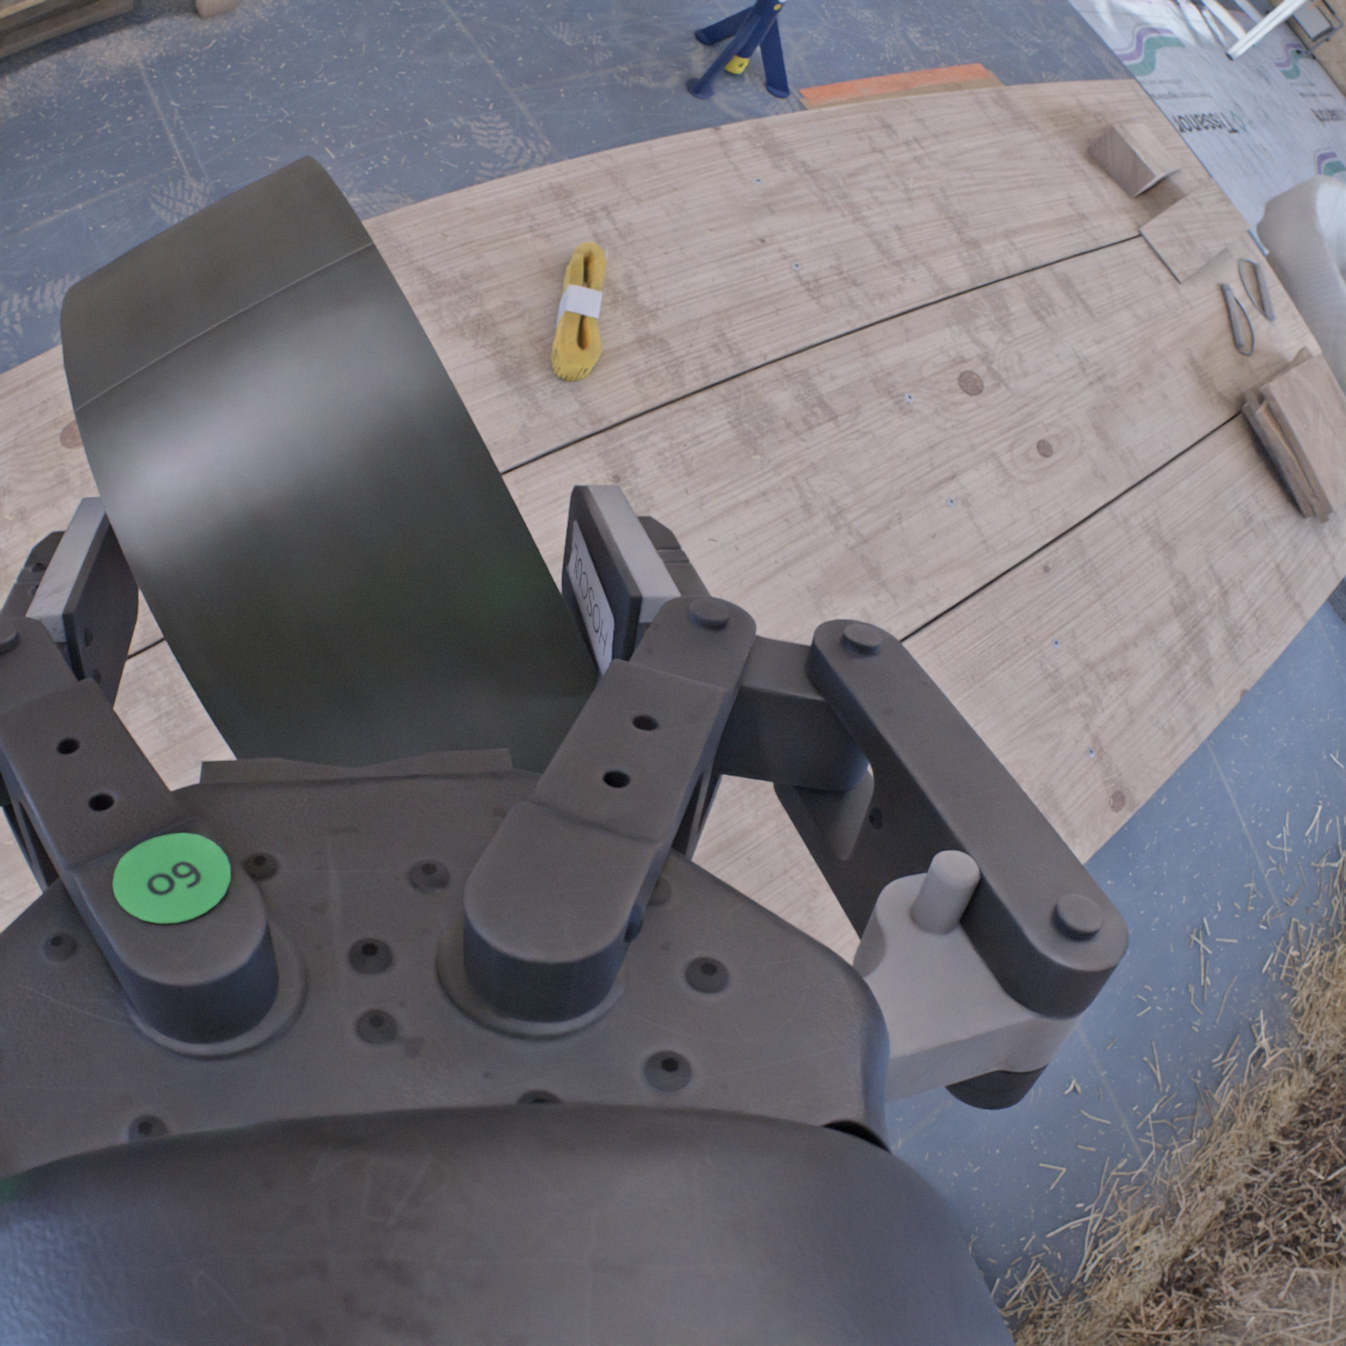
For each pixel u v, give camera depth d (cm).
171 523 12.2
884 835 10.9
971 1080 9.4
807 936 8.5
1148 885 164.0
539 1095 6.6
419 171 149.4
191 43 141.2
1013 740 65.3
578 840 7.8
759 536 62.4
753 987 7.8
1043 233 80.4
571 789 8.7
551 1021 7.2
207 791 8.7
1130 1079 153.9
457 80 156.6
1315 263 99.2
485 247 61.0
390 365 12.7
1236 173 245.0
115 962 6.4
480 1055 6.9
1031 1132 145.1
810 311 68.3
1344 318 97.8
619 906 7.3
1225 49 277.9
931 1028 8.5
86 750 8.0
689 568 14.4
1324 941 178.6
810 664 12.4
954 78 203.2
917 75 198.4
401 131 150.2
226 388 12.4
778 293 67.8
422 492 12.8
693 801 10.6
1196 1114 157.1
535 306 61.1
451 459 12.9
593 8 171.8
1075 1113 148.6
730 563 61.2
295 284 12.9
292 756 13.2
